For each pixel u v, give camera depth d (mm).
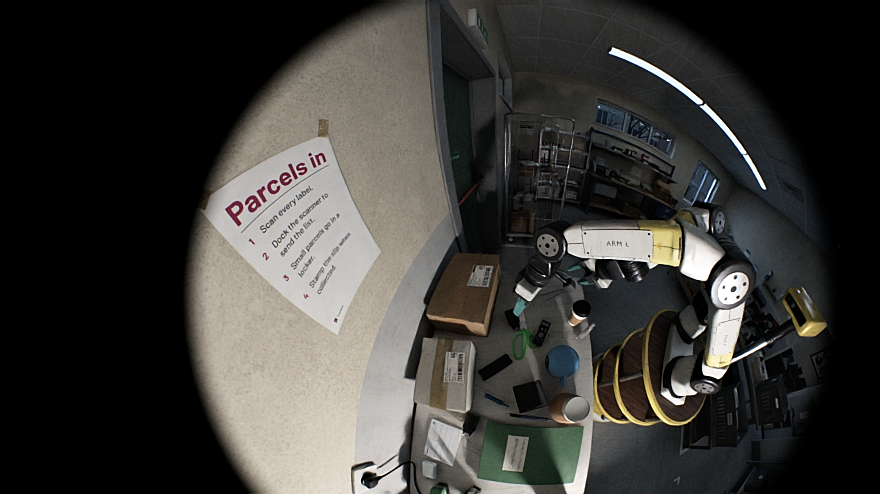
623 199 2747
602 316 1554
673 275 1990
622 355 669
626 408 510
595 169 2287
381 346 302
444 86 316
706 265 113
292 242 67
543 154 2257
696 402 273
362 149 126
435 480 239
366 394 220
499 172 1496
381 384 280
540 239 291
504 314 612
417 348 471
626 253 207
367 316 261
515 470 283
